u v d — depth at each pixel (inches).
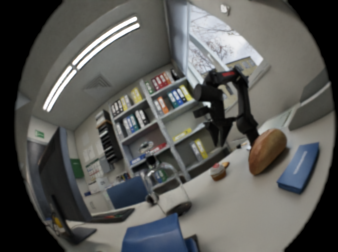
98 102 86.27
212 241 4.01
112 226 10.63
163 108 73.68
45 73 4.83
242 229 3.56
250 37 17.23
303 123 5.62
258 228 2.68
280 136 6.84
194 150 66.83
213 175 14.25
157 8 40.79
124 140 70.04
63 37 4.07
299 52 5.62
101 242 5.30
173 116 80.13
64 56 28.95
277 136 7.01
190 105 78.03
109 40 44.54
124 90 93.25
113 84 80.99
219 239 3.88
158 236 3.91
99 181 63.42
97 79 64.38
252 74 30.80
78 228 7.04
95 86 68.31
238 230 3.71
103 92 80.27
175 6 31.62
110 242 5.74
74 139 86.02
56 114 53.21
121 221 12.25
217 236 4.27
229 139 61.49
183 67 71.55
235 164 15.30
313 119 3.66
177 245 3.07
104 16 28.56
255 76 29.83
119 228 9.81
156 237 3.86
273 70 16.44
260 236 1.99
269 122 19.91
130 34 50.68
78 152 83.44
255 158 8.05
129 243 3.46
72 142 80.83
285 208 2.14
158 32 59.80
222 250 2.76
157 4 37.83
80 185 65.73
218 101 15.25
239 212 5.39
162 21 52.11
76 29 4.90
